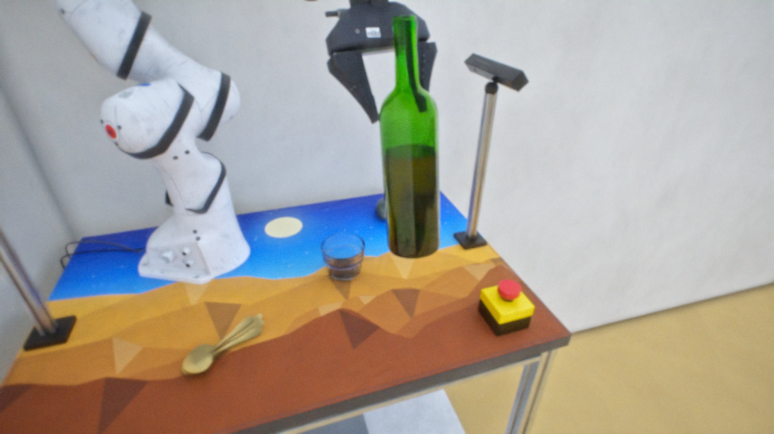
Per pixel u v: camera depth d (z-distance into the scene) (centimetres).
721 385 169.2
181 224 79.8
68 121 89.5
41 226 89.6
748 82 142.1
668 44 124.4
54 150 91.6
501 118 120.8
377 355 67.7
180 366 65.4
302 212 106.5
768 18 130.3
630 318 201.1
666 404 161.5
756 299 213.8
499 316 69.1
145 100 63.5
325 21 94.0
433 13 100.0
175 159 70.1
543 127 126.8
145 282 82.5
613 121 133.6
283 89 99.0
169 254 81.2
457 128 118.3
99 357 66.7
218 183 78.3
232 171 105.7
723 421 155.7
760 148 162.2
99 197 99.5
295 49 95.2
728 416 157.5
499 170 130.4
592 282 175.6
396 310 76.6
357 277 84.6
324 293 80.4
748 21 128.7
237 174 106.5
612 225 160.2
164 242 81.6
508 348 69.3
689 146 149.9
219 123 77.1
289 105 101.3
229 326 72.7
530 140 127.9
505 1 103.6
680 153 150.5
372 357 67.4
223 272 84.9
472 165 126.4
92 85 87.4
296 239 96.0
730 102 144.5
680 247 181.2
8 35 79.3
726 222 181.6
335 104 104.5
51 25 80.4
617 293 185.5
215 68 92.5
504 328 70.8
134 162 97.7
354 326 73.1
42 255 88.4
